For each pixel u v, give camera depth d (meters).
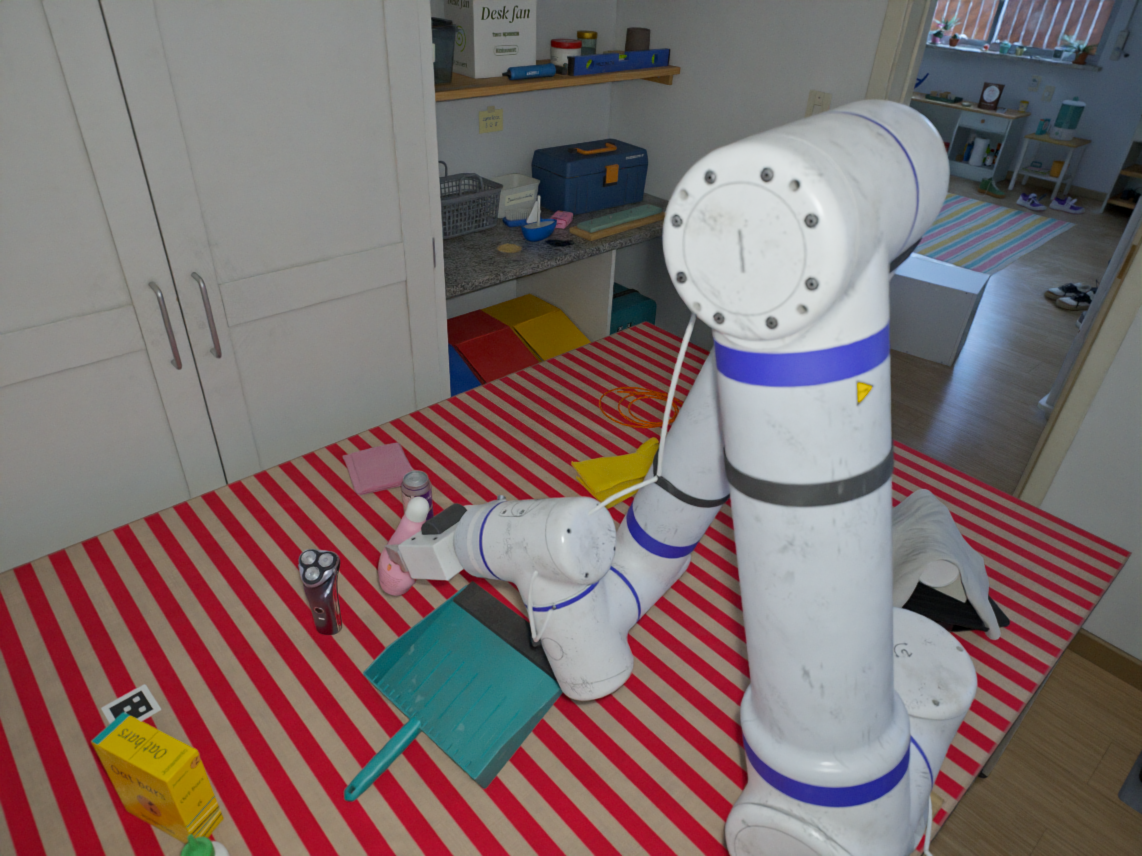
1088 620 2.176
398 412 1.909
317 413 1.748
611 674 0.908
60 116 1.185
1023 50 6.283
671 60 2.588
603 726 1.110
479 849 0.955
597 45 2.703
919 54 2.081
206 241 1.408
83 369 1.370
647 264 3.005
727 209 0.495
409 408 1.927
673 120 2.669
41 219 1.228
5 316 1.254
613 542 0.882
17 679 1.133
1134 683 2.128
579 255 2.343
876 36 2.062
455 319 2.671
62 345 1.324
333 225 1.569
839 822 0.693
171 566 1.339
